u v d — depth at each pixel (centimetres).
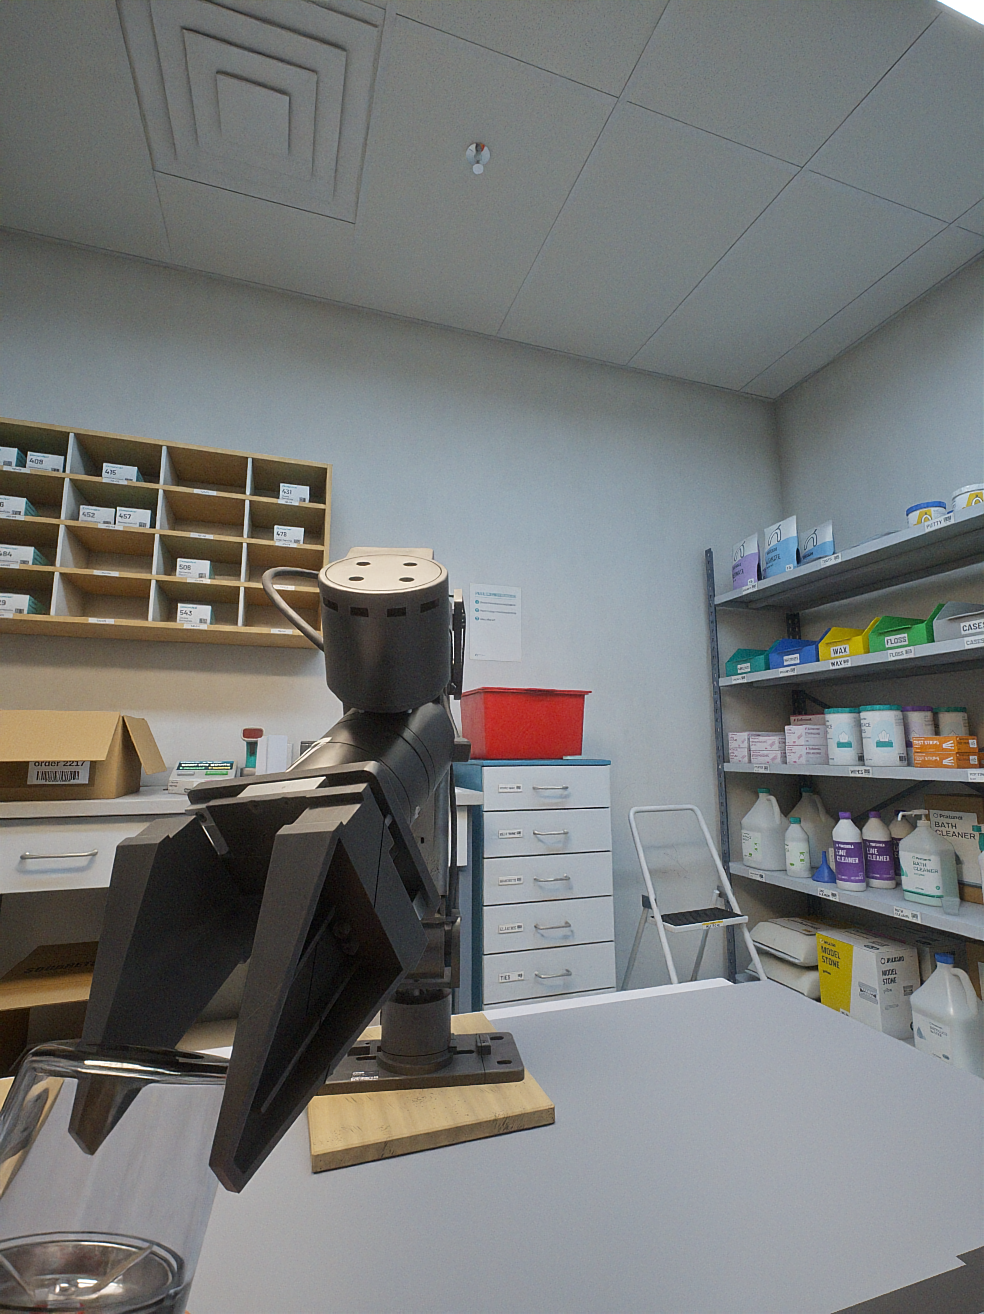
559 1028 66.8
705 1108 51.8
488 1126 47.9
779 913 259.1
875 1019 188.6
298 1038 19.5
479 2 139.9
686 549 270.4
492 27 144.7
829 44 148.2
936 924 167.9
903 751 188.0
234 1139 16.8
